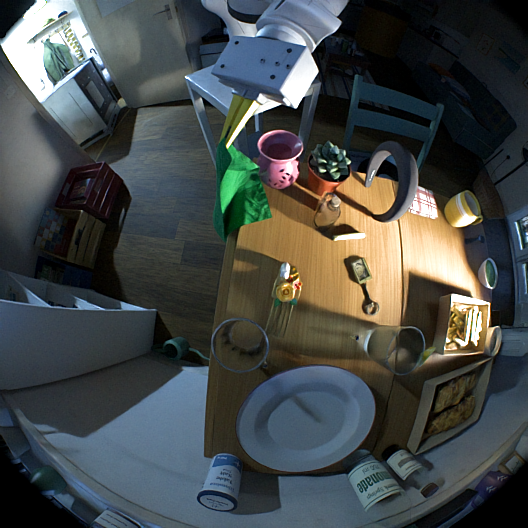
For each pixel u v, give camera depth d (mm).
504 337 561
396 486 105
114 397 405
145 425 338
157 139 1424
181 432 365
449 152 1476
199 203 1230
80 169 1088
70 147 1004
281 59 156
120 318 703
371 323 337
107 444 194
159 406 464
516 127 735
